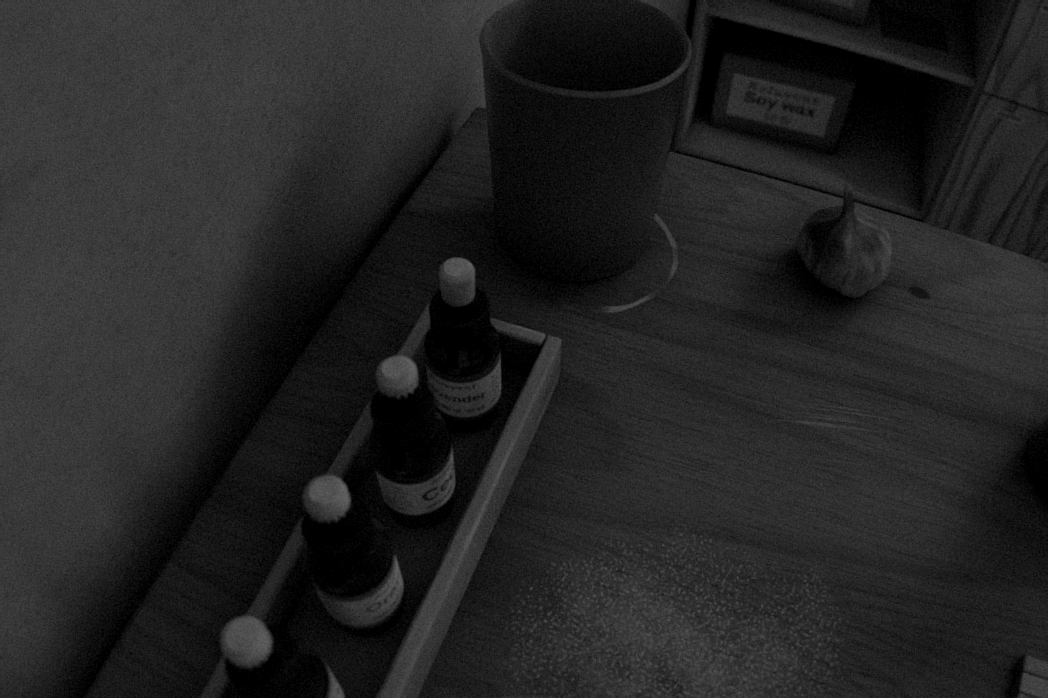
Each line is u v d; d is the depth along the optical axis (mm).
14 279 246
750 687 326
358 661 323
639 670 331
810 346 441
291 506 375
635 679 329
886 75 2049
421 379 411
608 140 382
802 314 455
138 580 365
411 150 530
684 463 394
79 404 296
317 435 400
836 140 1778
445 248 481
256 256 392
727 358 434
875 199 1721
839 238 439
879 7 1602
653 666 332
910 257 487
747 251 485
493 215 500
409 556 353
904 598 350
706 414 412
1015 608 345
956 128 1528
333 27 390
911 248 492
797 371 430
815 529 372
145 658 326
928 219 1682
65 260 268
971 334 449
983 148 1503
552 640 339
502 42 417
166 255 324
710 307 457
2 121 221
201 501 404
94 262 283
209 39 305
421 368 405
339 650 326
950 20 1594
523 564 360
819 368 431
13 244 242
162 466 363
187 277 343
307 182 417
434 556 353
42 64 229
